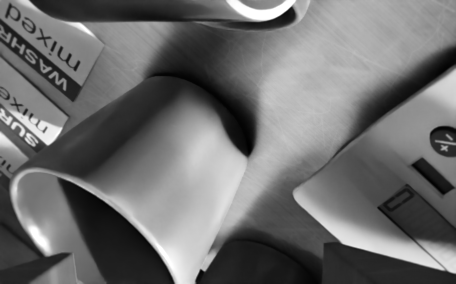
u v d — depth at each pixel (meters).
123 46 0.435
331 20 0.347
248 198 0.471
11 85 0.523
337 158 0.364
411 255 0.377
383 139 0.353
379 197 0.367
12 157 0.593
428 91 0.325
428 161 0.350
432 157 0.347
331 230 0.391
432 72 0.338
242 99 0.414
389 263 0.083
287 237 0.478
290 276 0.482
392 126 0.346
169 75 0.431
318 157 0.414
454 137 0.331
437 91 0.322
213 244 0.528
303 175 0.430
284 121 0.408
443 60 0.330
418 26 0.325
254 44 0.382
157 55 0.425
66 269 0.093
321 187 0.375
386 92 0.359
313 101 0.387
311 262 0.483
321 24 0.352
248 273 0.479
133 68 0.444
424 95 0.327
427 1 0.315
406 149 0.351
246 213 0.483
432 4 0.314
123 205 0.354
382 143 0.354
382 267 0.081
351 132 0.388
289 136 0.414
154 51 0.424
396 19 0.329
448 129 0.330
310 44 0.363
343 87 0.371
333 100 0.380
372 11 0.332
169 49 0.417
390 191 0.364
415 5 0.319
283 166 0.434
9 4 0.462
